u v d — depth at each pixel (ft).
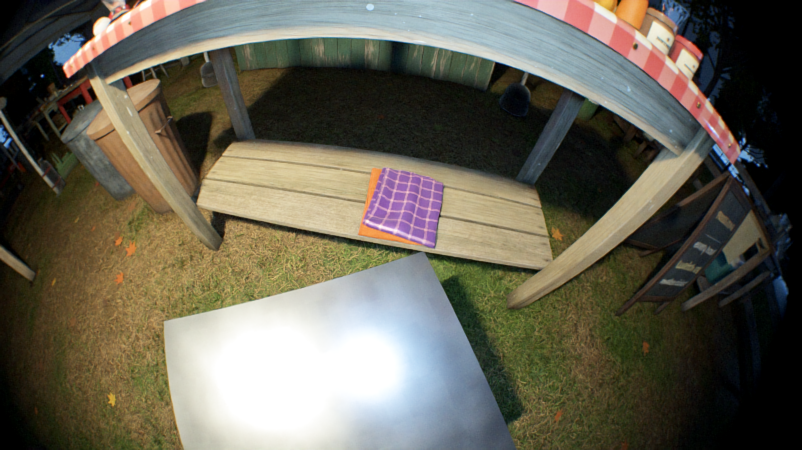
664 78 0.363
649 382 1.750
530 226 2.481
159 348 2.096
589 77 0.637
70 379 1.325
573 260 1.692
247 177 2.725
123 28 0.518
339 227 2.372
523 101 5.183
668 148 0.656
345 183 2.704
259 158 2.929
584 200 3.942
